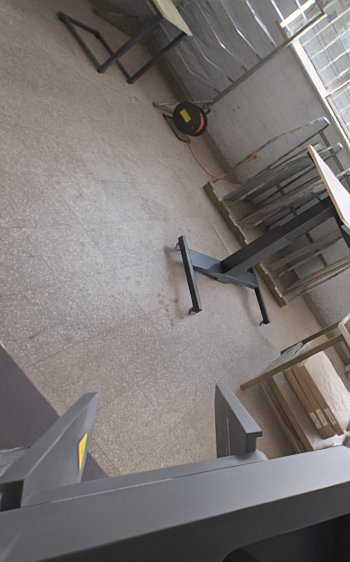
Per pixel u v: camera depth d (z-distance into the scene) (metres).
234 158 3.117
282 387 1.868
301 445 2.130
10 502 0.064
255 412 1.894
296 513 0.066
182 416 1.458
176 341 1.634
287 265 3.189
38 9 1.927
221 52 2.905
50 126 1.591
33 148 1.450
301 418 1.886
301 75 2.865
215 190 2.609
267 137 3.030
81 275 1.360
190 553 0.057
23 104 1.515
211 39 2.890
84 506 0.060
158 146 2.353
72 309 1.260
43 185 1.406
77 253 1.392
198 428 1.501
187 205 2.314
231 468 0.077
